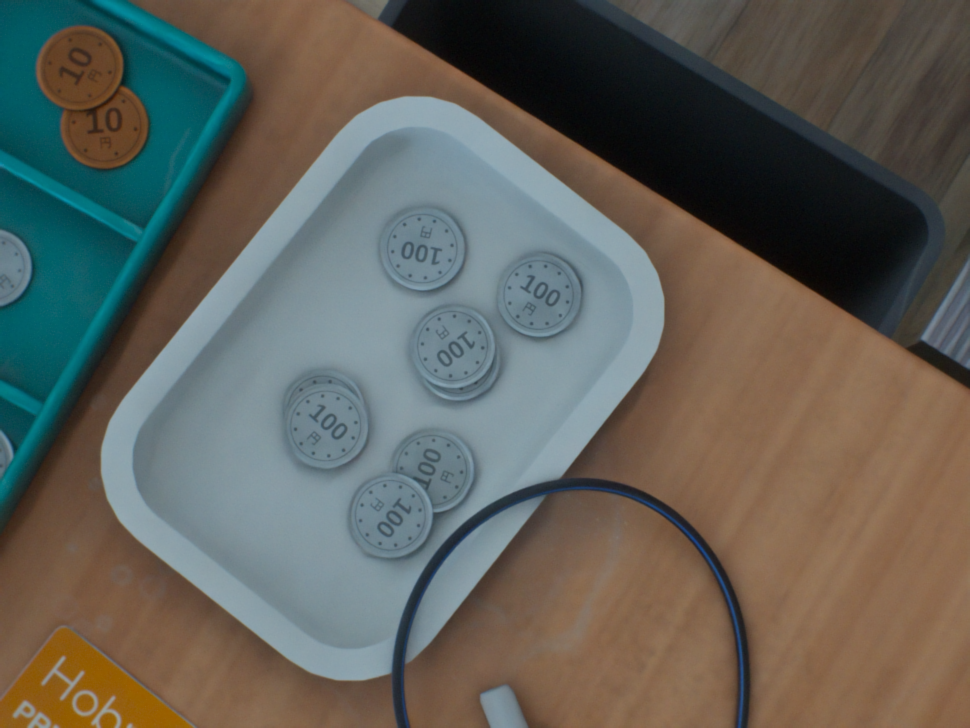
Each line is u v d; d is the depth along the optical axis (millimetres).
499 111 581
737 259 579
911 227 1045
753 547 573
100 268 572
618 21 1019
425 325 569
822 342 577
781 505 574
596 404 557
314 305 573
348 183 567
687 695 570
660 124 1156
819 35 1447
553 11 1060
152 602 570
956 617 573
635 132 1209
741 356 577
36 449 553
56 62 574
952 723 571
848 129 1442
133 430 555
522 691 570
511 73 1248
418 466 568
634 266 560
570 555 573
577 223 561
